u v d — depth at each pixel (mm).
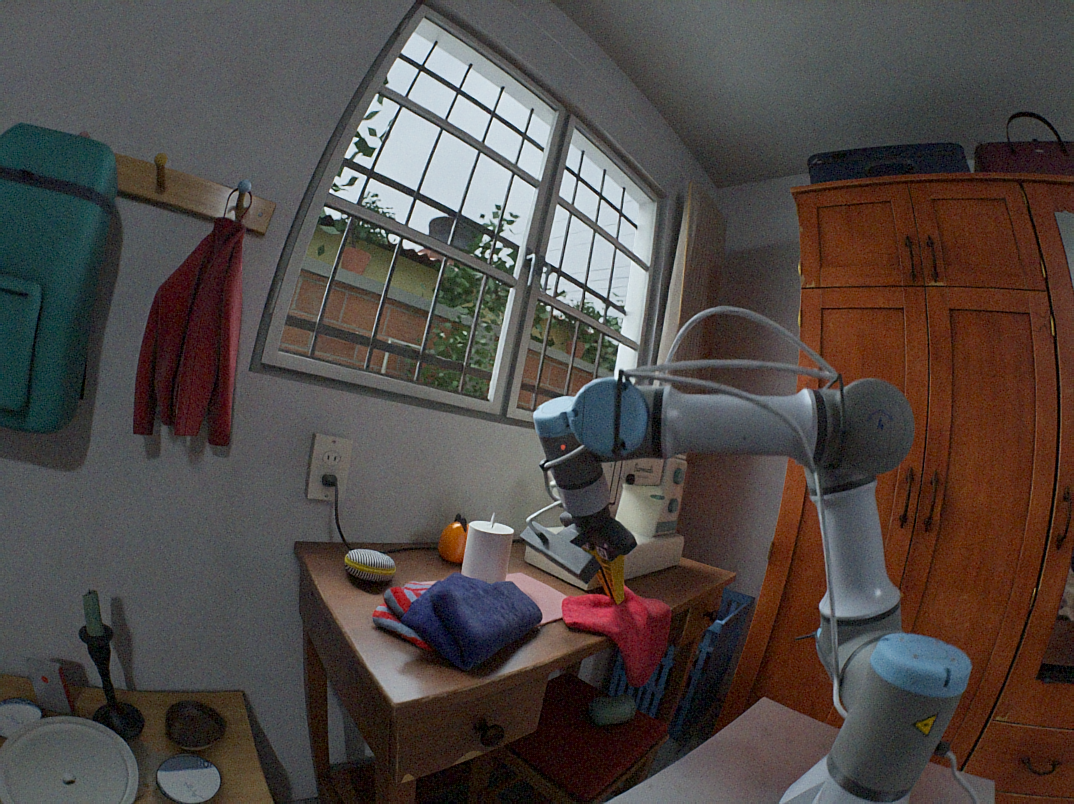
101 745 188
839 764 189
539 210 994
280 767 538
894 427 226
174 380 413
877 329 798
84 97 222
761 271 1582
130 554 396
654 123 1337
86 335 300
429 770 324
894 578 670
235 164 465
